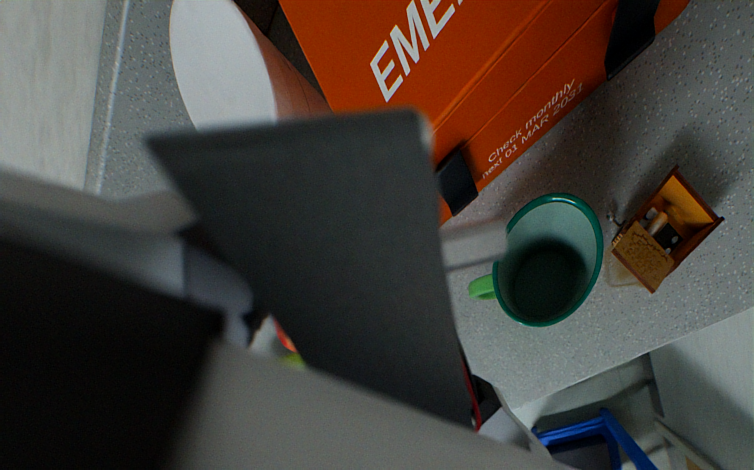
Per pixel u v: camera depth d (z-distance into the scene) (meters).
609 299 0.272
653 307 0.265
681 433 0.918
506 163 0.232
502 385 0.352
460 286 0.304
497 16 0.136
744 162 0.203
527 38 0.142
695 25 0.180
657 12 0.166
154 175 0.288
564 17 0.141
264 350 0.435
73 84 0.220
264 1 0.222
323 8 0.151
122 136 0.250
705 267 0.240
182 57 0.197
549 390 0.338
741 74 0.184
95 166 0.262
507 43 0.140
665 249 0.230
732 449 0.638
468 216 0.268
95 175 0.267
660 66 0.192
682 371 0.738
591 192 0.235
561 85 0.182
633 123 0.208
